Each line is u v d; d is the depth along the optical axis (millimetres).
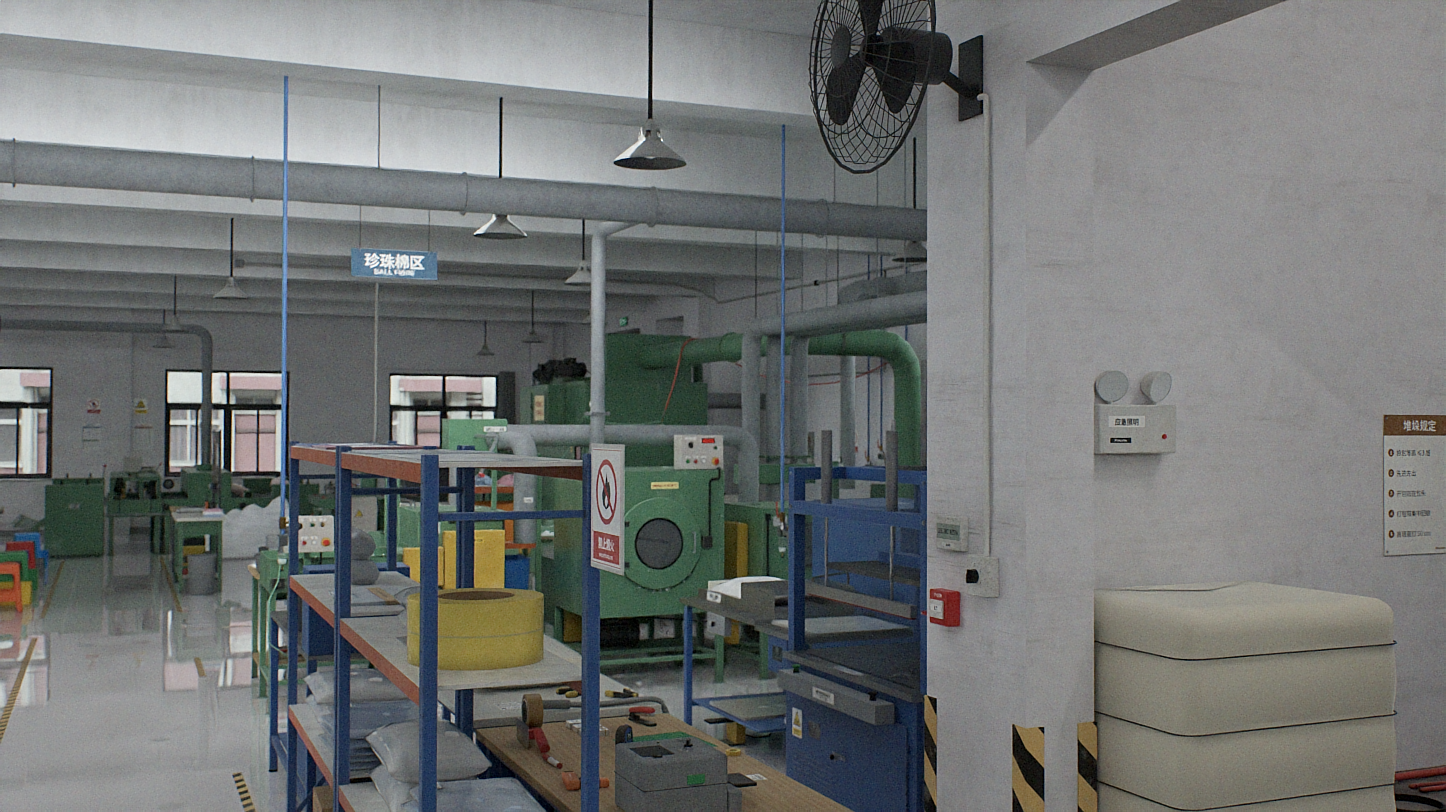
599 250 10068
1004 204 3483
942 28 3753
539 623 3751
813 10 7598
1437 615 4285
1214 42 3967
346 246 14965
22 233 13733
